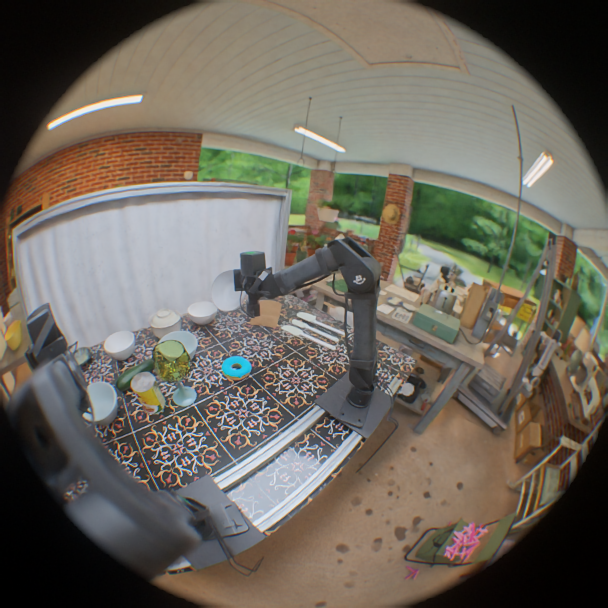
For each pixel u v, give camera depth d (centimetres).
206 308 92.7
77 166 102.0
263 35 42.9
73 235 39.2
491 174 178.5
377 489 89.0
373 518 70.5
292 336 89.1
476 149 137.0
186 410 48.3
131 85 49.3
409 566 29.6
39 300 30.5
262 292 57.2
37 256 25.7
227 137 256.7
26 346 25.8
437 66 43.9
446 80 55.3
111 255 55.5
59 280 38.7
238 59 68.7
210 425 46.2
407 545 47.2
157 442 36.5
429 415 117.9
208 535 17.5
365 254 46.2
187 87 93.5
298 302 118.7
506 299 183.3
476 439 111.7
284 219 109.6
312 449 44.8
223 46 47.8
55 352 13.0
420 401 133.2
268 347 80.4
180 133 199.3
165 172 216.4
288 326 94.3
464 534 28.0
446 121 113.6
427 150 206.8
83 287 49.1
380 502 80.3
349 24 28.6
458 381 100.4
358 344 47.4
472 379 148.0
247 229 100.4
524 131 48.6
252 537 20.4
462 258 1839.5
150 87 68.7
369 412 53.1
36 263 25.9
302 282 50.1
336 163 418.4
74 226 38.3
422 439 121.5
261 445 44.1
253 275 55.8
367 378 49.1
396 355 84.2
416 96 94.0
